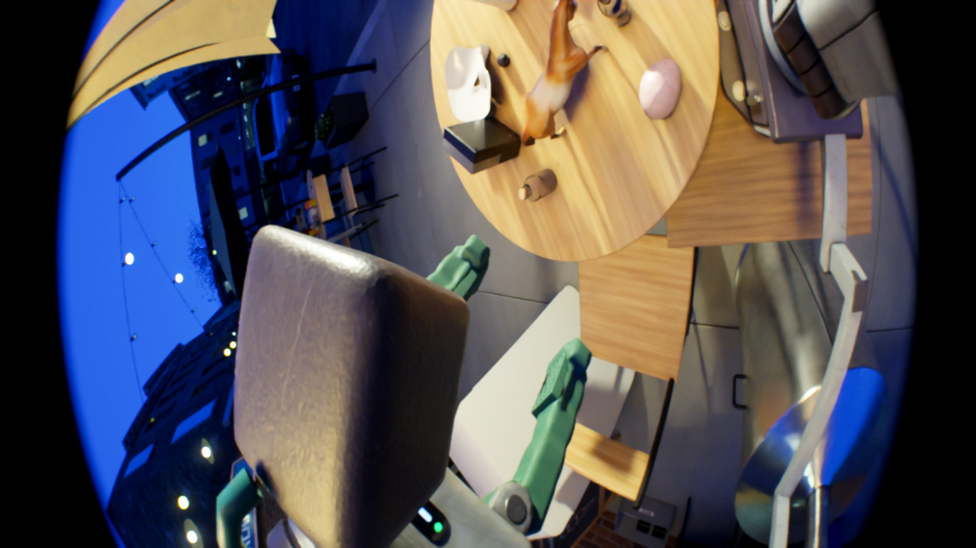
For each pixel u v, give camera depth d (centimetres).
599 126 42.7
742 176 33.6
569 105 45.5
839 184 10.2
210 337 1124.8
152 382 587.3
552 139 45.3
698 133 31.0
